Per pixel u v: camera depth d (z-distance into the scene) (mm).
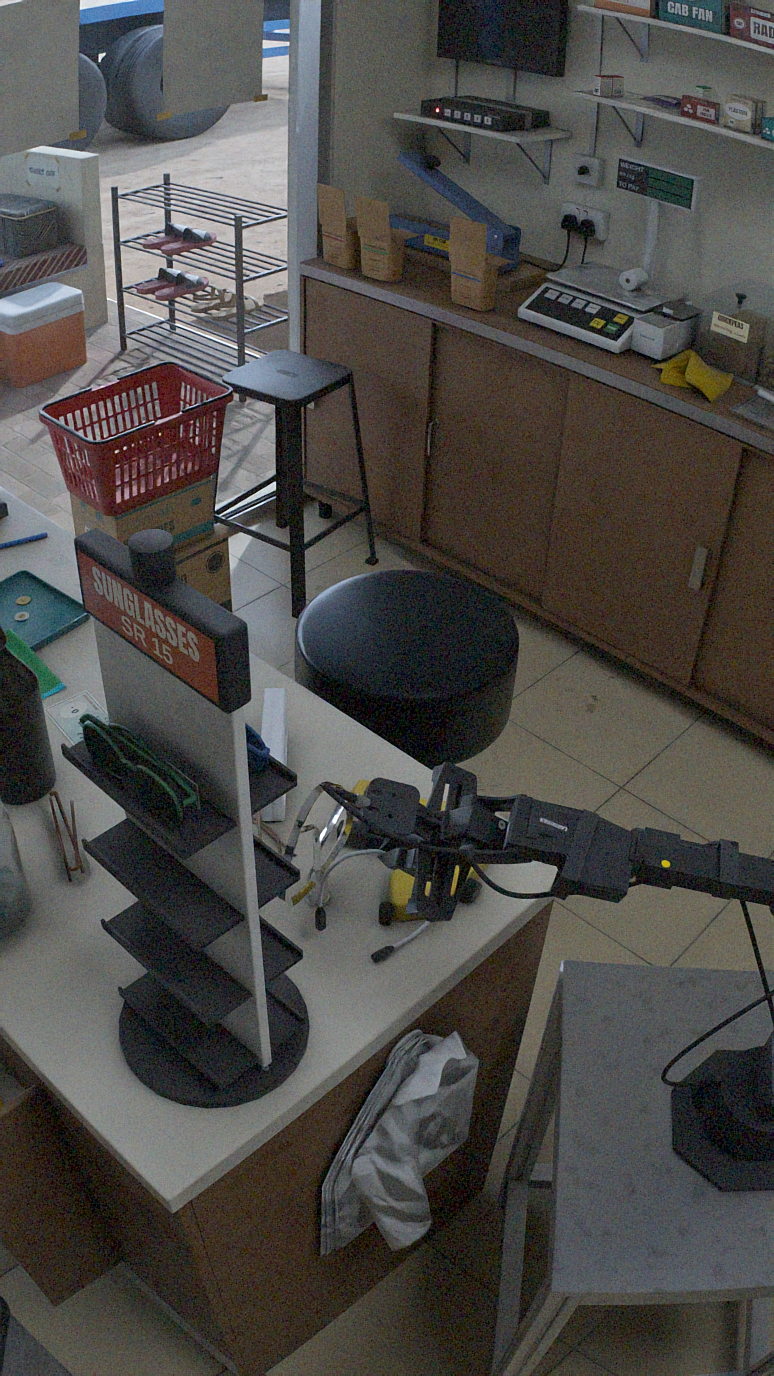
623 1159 1230
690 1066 1329
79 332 4530
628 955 2371
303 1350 1678
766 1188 1180
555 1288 1100
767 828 2662
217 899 956
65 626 1663
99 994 1188
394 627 1882
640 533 2752
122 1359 1632
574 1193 1196
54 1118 1264
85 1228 1452
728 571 2638
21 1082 1319
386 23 2881
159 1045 1124
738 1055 1248
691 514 2614
